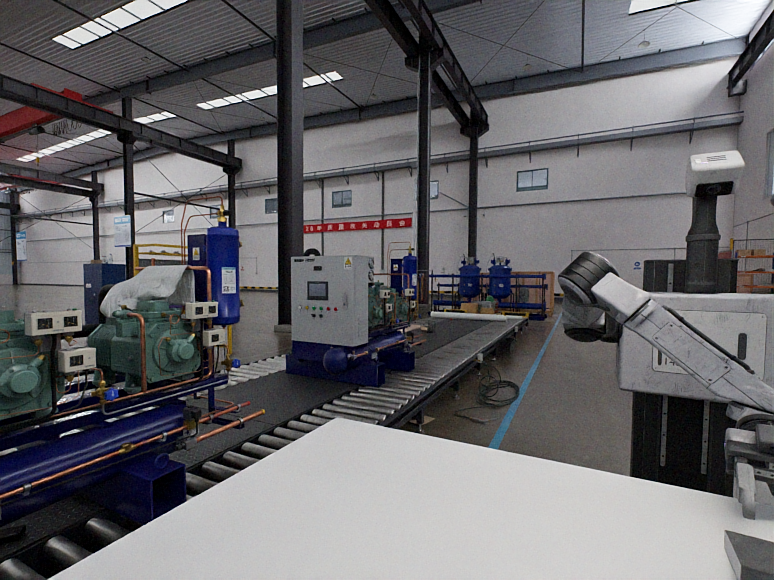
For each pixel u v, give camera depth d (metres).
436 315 7.965
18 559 1.161
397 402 2.637
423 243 14.308
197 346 1.610
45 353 1.179
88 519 1.326
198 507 0.560
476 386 3.923
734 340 0.852
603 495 0.599
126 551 0.470
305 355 3.104
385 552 0.471
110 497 1.355
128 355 1.478
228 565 0.448
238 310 1.768
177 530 0.509
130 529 1.673
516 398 3.511
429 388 2.924
